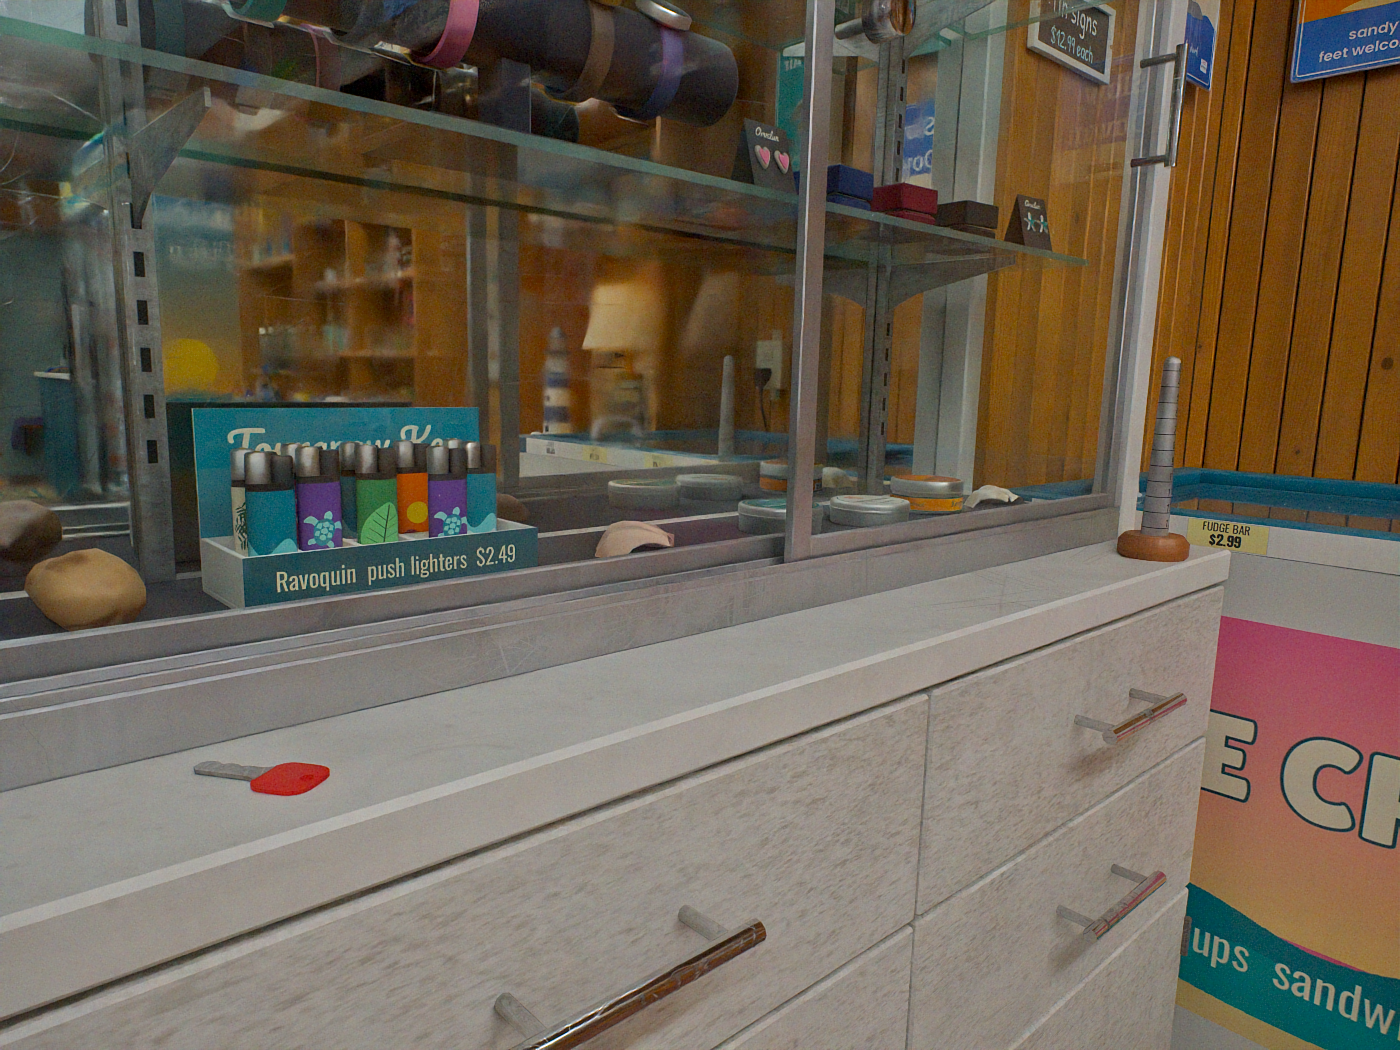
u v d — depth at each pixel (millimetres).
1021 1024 704
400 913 332
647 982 374
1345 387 1426
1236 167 1513
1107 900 787
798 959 499
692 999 445
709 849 439
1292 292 1465
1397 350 1375
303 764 348
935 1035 614
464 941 352
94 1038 270
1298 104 1437
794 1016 503
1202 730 893
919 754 553
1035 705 647
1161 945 897
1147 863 840
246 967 297
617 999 364
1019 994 694
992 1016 668
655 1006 428
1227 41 1491
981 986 650
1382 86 1360
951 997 622
